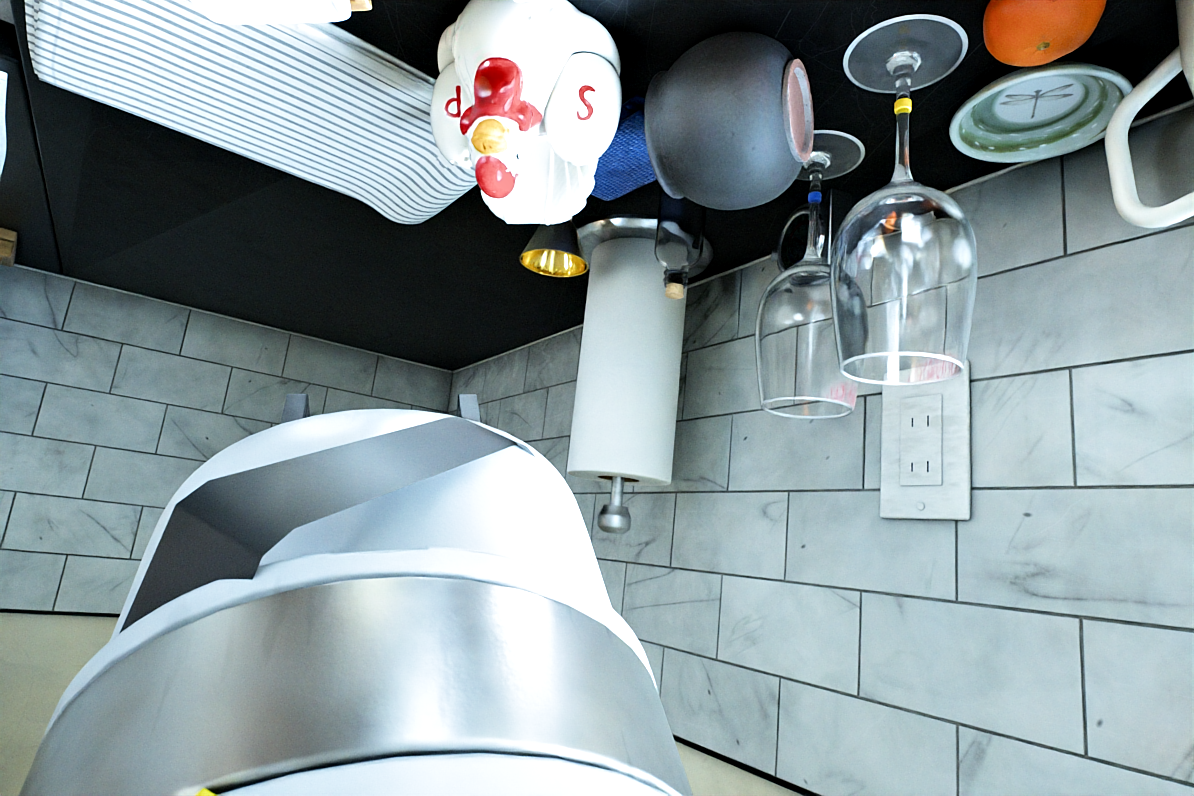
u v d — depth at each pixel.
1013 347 0.505
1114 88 0.420
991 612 0.480
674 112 0.405
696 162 0.408
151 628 0.074
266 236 0.826
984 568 0.489
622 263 0.687
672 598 0.741
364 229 0.776
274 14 0.390
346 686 0.064
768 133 0.392
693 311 0.812
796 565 0.620
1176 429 0.417
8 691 0.976
